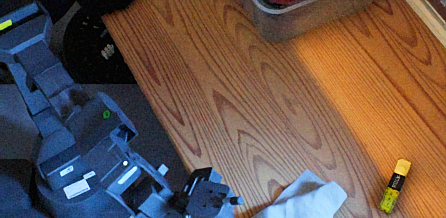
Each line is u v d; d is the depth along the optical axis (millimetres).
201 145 1353
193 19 1499
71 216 1409
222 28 1488
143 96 1586
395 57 1452
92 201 1391
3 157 1512
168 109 1392
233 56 1453
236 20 1498
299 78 1427
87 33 1843
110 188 986
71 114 1028
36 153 1321
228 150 1348
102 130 1000
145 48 1463
